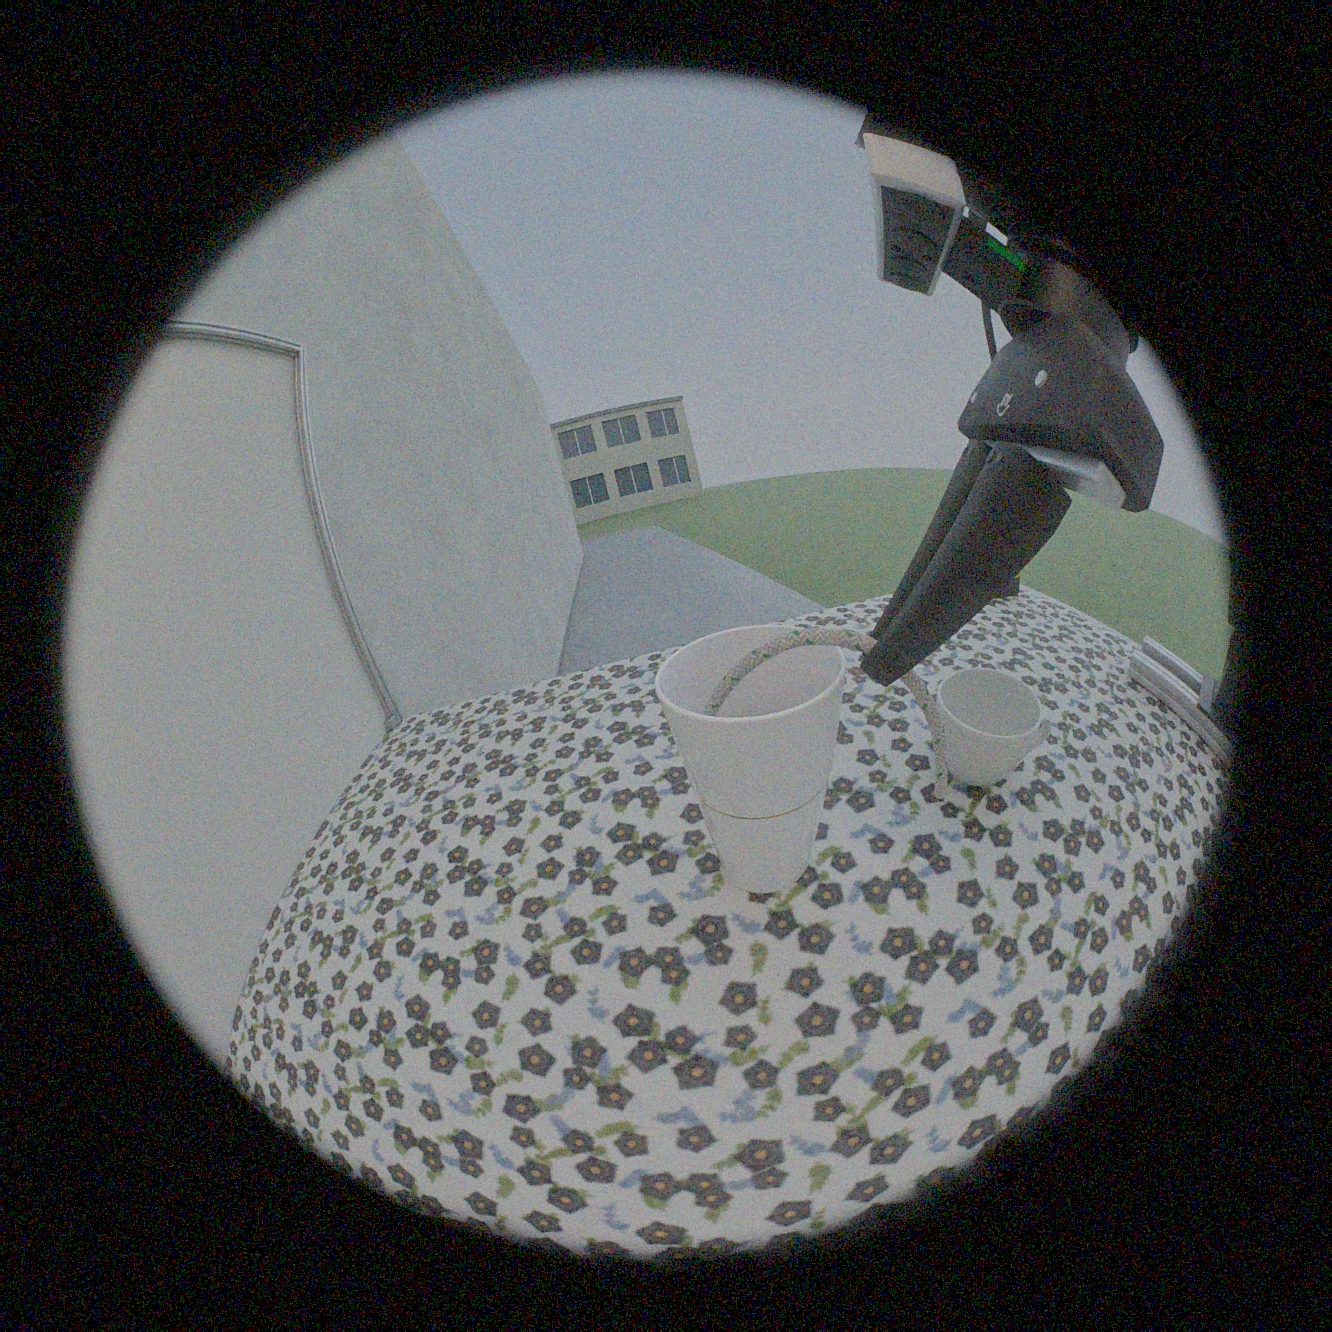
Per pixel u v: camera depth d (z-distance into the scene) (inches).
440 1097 3.46
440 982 6.81
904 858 7.69
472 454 67.09
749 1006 5.69
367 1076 3.27
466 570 55.93
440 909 9.25
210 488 7.55
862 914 6.83
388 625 31.84
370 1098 2.59
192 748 6.61
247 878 7.42
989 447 3.01
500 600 70.80
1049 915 3.87
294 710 13.90
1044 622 14.27
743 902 8.25
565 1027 5.80
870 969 5.50
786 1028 4.95
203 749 7.26
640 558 242.39
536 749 16.69
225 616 9.57
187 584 6.93
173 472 4.58
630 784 13.39
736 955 6.96
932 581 3.69
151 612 4.70
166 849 3.48
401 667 32.89
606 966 7.30
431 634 40.76
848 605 22.93
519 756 16.45
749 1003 5.76
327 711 16.58
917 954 5.27
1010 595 18.19
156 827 3.33
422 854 11.58
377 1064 3.79
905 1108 2.03
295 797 12.39
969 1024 3.03
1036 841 5.81
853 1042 4.09
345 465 25.44
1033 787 7.25
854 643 5.31
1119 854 3.26
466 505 60.28
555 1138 2.96
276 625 13.31
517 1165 2.04
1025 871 5.35
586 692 20.60
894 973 5.14
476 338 76.63
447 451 53.36
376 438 30.98
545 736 17.52
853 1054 3.83
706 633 108.06
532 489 133.93
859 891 7.42
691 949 7.38
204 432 5.89
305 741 14.25
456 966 7.36
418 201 22.71
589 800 13.05
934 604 3.75
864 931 6.41
